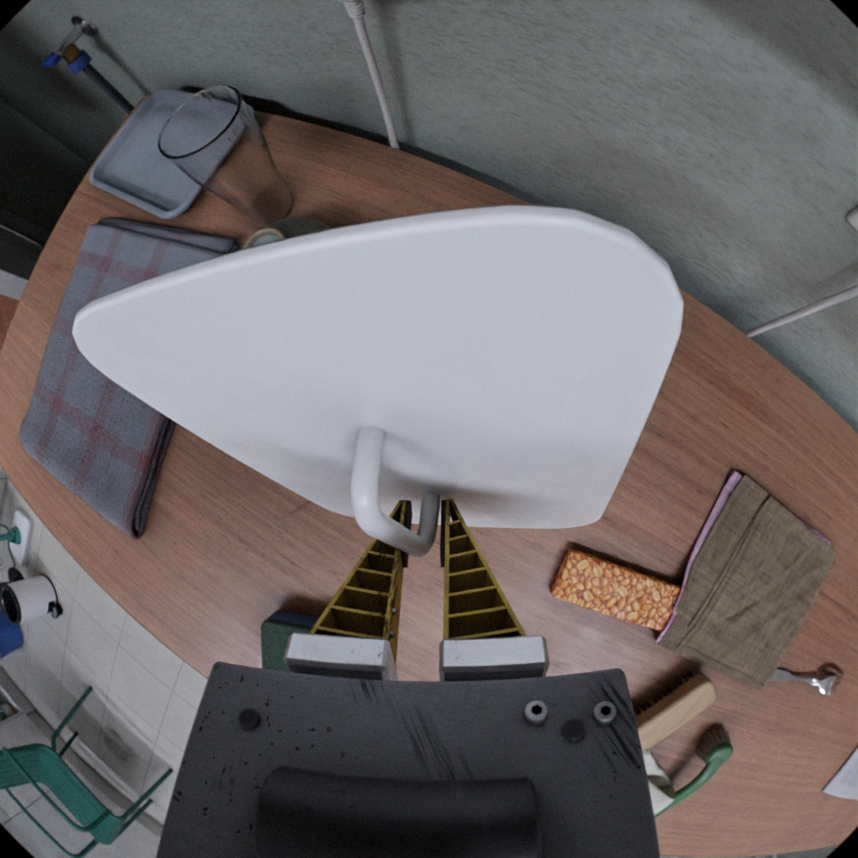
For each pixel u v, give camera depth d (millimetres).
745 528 334
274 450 160
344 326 82
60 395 386
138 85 450
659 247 362
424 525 183
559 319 73
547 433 119
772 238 249
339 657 118
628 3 143
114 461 373
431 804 68
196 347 94
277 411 125
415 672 359
